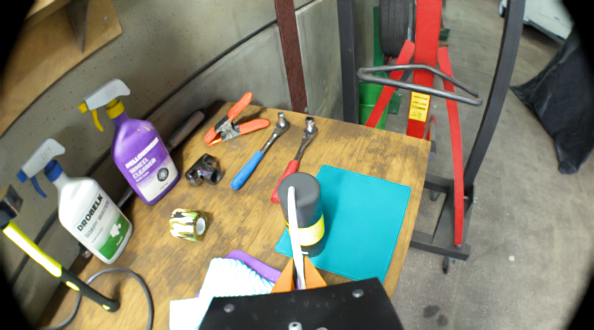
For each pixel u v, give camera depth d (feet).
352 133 2.001
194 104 2.370
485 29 11.771
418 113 2.946
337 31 4.988
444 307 3.522
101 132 1.575
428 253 4.224
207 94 2.486
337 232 1.453
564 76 4.479
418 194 1.561
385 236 1.394
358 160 1.811
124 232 1.512
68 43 1.085
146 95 1.862
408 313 3.593
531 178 4.820
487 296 3.437
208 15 2.155
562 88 4.646
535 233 3.926
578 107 4.517
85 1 0.859
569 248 3.428
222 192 1.762
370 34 7.308
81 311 1.189
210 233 1.554
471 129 6.165
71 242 1.450
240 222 1.587
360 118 5.604
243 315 0.469
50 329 0.963
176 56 2.009
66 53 1.098
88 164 1.525
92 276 1.345
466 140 5.919
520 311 3.048
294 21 3.499
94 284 1.333
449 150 5.768
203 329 0.428
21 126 0.974
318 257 1.366
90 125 1.476
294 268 0.787
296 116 2.223
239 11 2.495
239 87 2.892
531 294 3.170
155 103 1.966
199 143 2.150
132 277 1.372
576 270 3.056
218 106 2.500
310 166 1.826
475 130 6.124
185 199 1.757
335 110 5.971
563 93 4.692
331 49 4.937
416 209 1.492
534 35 11.954
